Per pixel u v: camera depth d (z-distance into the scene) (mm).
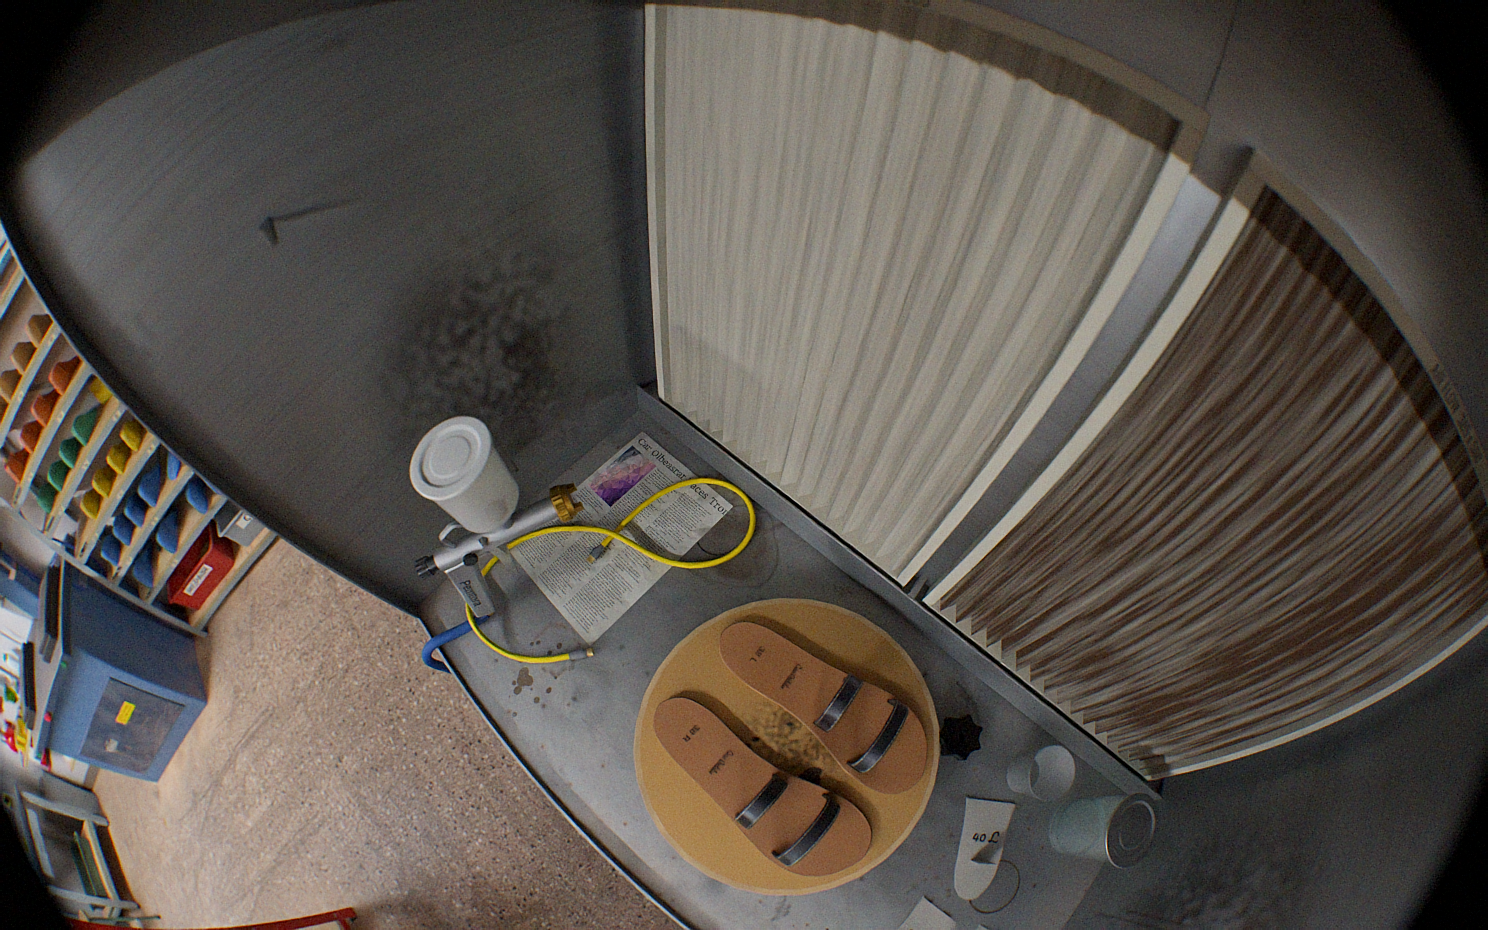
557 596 541
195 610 1195
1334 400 128
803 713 442
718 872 368
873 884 381
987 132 207
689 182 376
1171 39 104
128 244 99
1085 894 338
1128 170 162
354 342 300
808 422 484
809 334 413
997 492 376
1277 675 206
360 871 915
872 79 220
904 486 443
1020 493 345
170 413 180
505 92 268
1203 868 214
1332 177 75
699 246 414
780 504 565
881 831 385
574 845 1070
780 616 500
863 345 375
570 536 580
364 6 141
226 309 192
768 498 576
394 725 1197
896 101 235
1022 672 451
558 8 242
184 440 199
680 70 305
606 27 281
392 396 359
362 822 1009
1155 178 160
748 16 239
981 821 406
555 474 616
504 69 253
